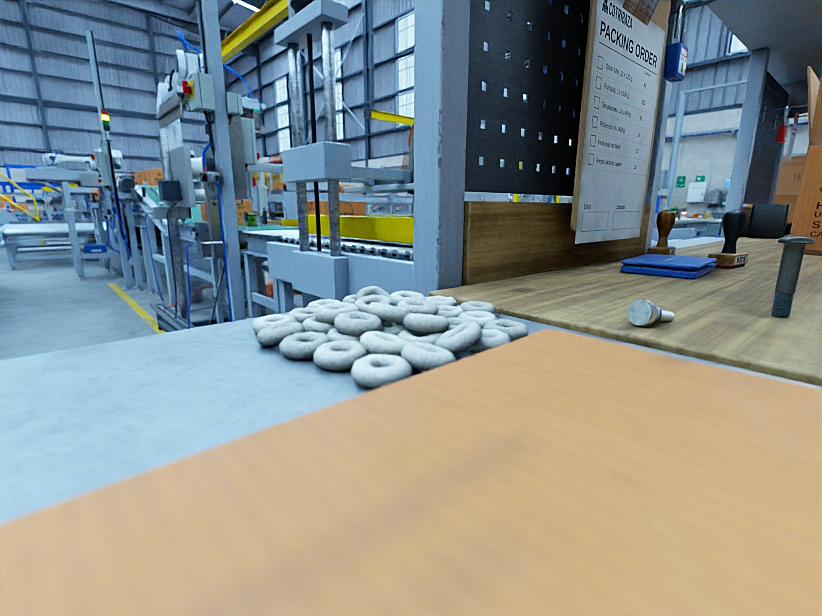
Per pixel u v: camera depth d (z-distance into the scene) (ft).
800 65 4.156
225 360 0.754
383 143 63.781
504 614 0.218
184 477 0.333
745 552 0.260
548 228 1.820
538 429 0.403
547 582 0.236
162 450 0.474
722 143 32.616
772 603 0.227
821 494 0.315
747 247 3.053
